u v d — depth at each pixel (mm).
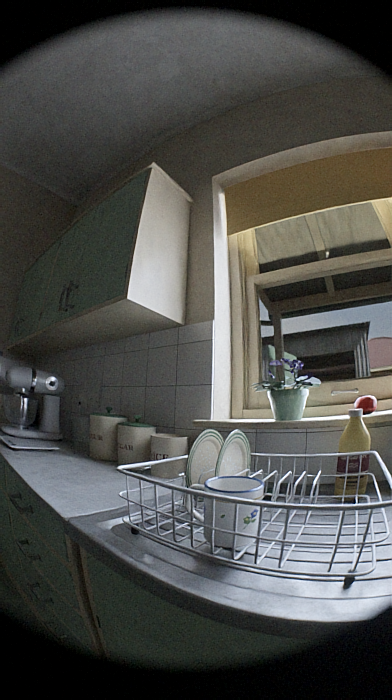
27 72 647
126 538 299
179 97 1159
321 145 774
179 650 140
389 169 617
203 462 479
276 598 142
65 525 305
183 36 629
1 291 1560
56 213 2007
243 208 1026
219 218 1053
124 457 763
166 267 894
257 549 204
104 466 739
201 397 821
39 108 1030
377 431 481
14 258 1658
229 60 814
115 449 855
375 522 254
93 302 835
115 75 914
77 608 267
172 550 276
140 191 874
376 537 209
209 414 788
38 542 390
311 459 568
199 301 934
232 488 338
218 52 754
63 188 1991
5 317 1583
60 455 778
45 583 355
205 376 832
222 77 966
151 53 762
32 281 1471
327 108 748
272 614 115
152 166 889
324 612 96
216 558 225
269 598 144
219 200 1097
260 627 108
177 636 155
